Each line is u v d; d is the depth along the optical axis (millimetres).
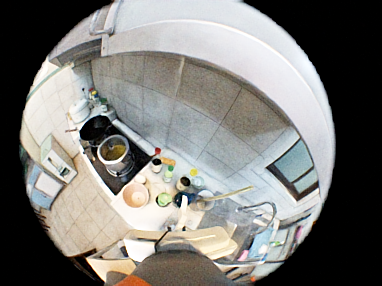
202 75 322
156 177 621
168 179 552
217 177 660
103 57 494
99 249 487
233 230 580
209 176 700
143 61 397
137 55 381
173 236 139
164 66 372
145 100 590
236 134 398
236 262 255
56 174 601
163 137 730
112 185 537
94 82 881
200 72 318
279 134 258
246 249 331
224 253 75
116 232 791
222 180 648
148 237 129
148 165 659
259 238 367
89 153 610
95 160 596
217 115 401
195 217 507
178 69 353
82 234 511
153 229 420
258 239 337
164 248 100
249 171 462
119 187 544
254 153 388
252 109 291
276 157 319
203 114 439
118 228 839
